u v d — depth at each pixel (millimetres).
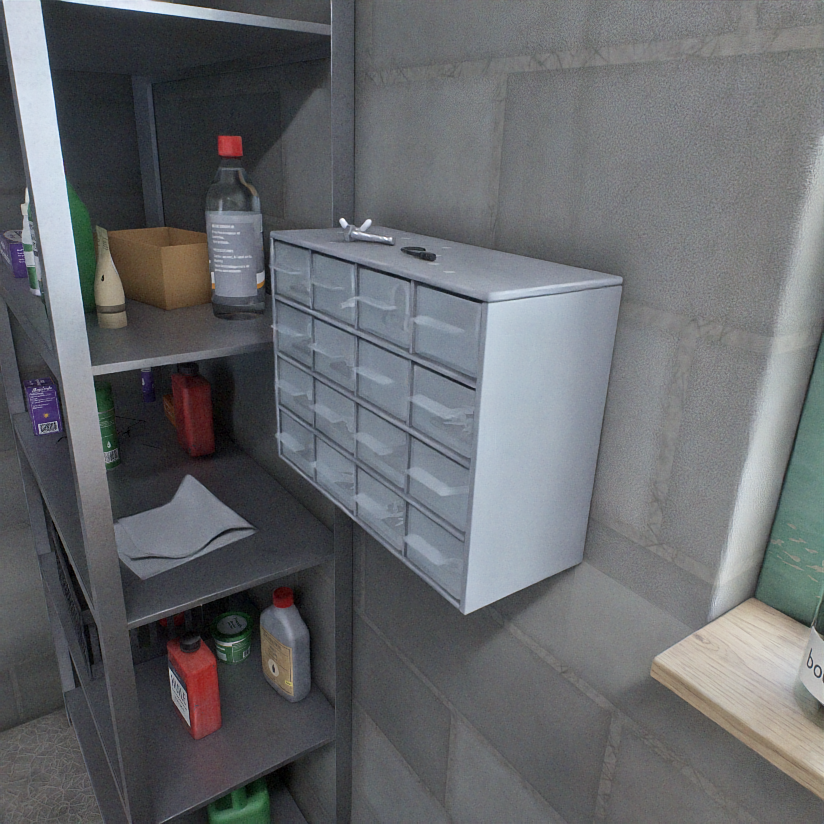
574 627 752
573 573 738
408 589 1036
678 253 568
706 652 567
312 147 1031
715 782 635
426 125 803
